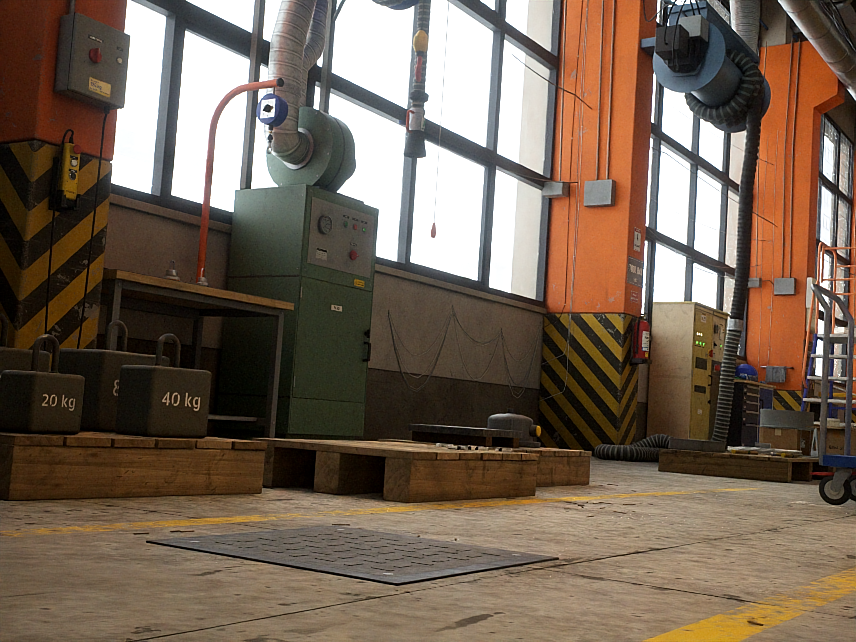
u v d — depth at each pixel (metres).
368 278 6.525
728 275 14.229
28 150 4.351
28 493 2.402
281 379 5.981
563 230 9.715
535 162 9.954
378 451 3.069
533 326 9.577
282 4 6.313
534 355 9.591
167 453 2.723
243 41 6.432
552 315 9.683
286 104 5.844
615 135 9.534
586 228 9.591
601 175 9.567
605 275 9.439
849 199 19.783
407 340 7.923
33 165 4.331
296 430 5.977
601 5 9.753
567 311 9.605
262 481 3.002
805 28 12.509
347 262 6.344
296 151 6.261
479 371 8.795
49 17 4.389
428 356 8.160
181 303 5.751
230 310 5.882
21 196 4.344
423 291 8.096
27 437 2.397
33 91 4.375
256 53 6.358
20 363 2.759
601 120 9.626
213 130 6.082
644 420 11.749
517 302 9.253
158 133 5.963
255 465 2.979
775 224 14.682
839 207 20.080
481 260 8.850
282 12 6.281
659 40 8.316
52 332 4.407
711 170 13.468
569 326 9.578
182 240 6.051
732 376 9.107
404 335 7.890
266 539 1.939
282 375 5.980
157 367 2.802
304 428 6.034
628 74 9.530
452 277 8.411
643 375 11.716
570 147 9.768
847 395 4.818
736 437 12.387
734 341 9.102
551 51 9.942
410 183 7.924
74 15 4.378
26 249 4.305
